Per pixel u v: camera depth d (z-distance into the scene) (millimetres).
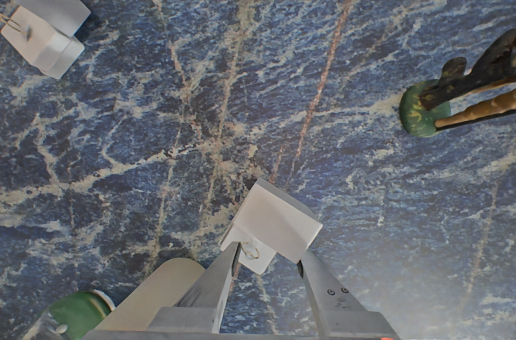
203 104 165
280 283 168
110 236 180
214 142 166
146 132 171
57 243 185
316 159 160
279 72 159
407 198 155
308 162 161
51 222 184
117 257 180
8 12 176
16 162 184
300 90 158
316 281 93
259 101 161
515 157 147
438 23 147
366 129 155
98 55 171
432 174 153
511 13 142
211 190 169
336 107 156
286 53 157
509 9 142
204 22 161
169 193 173
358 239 161
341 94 155
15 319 194
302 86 158
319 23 154
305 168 161
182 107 167
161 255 177
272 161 163
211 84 164
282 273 168
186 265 163
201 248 173
